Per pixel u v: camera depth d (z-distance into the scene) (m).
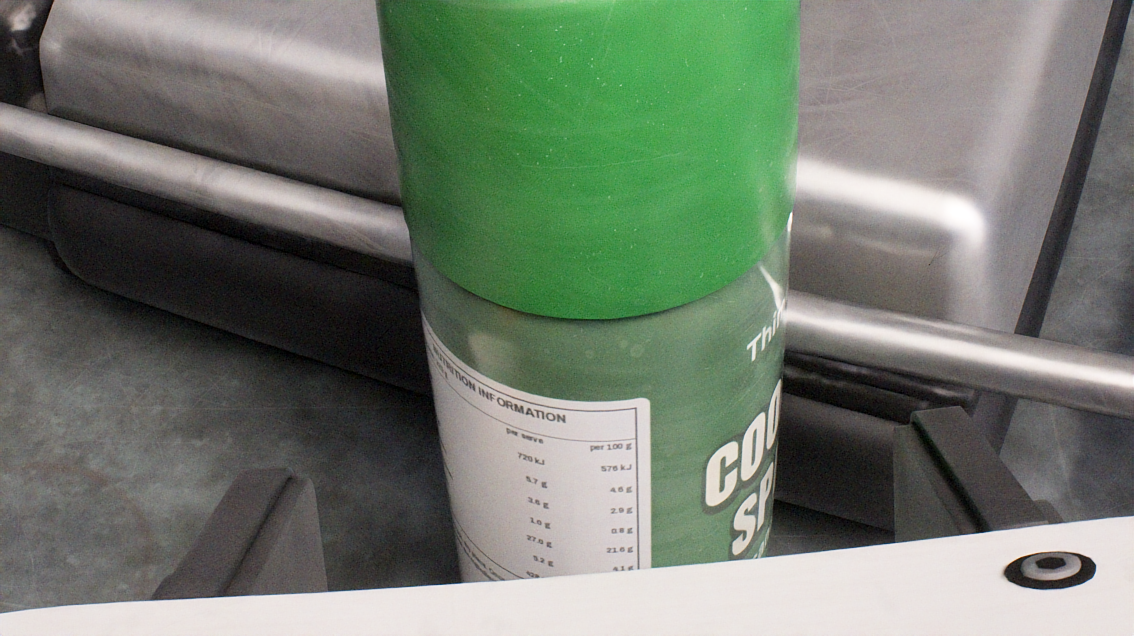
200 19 0.364
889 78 0.323
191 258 0.400
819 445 0.337
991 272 0.302
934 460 0.154
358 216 0.343
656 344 0.225
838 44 0.333
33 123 0.380
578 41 0.195
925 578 0.093
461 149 0.212
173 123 0.376
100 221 0.411
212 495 0.395
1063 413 0.385
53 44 0.383
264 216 0.352
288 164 0.366
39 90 0.414
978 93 0.316
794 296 0.304
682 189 0.210
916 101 0.316
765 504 0.268
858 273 0.308
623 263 0.215
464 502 0.265
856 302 0.302
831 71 0.326
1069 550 0.094
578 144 0.204
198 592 0.138
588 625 0.093
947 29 0.333
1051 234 0.373
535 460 0.243
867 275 0.307
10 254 0.470
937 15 0.337
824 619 0.090
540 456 0.242
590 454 0.238
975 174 0.299
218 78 0.361
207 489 0.396
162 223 0.404
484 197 0.214
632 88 0.199
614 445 0.237
